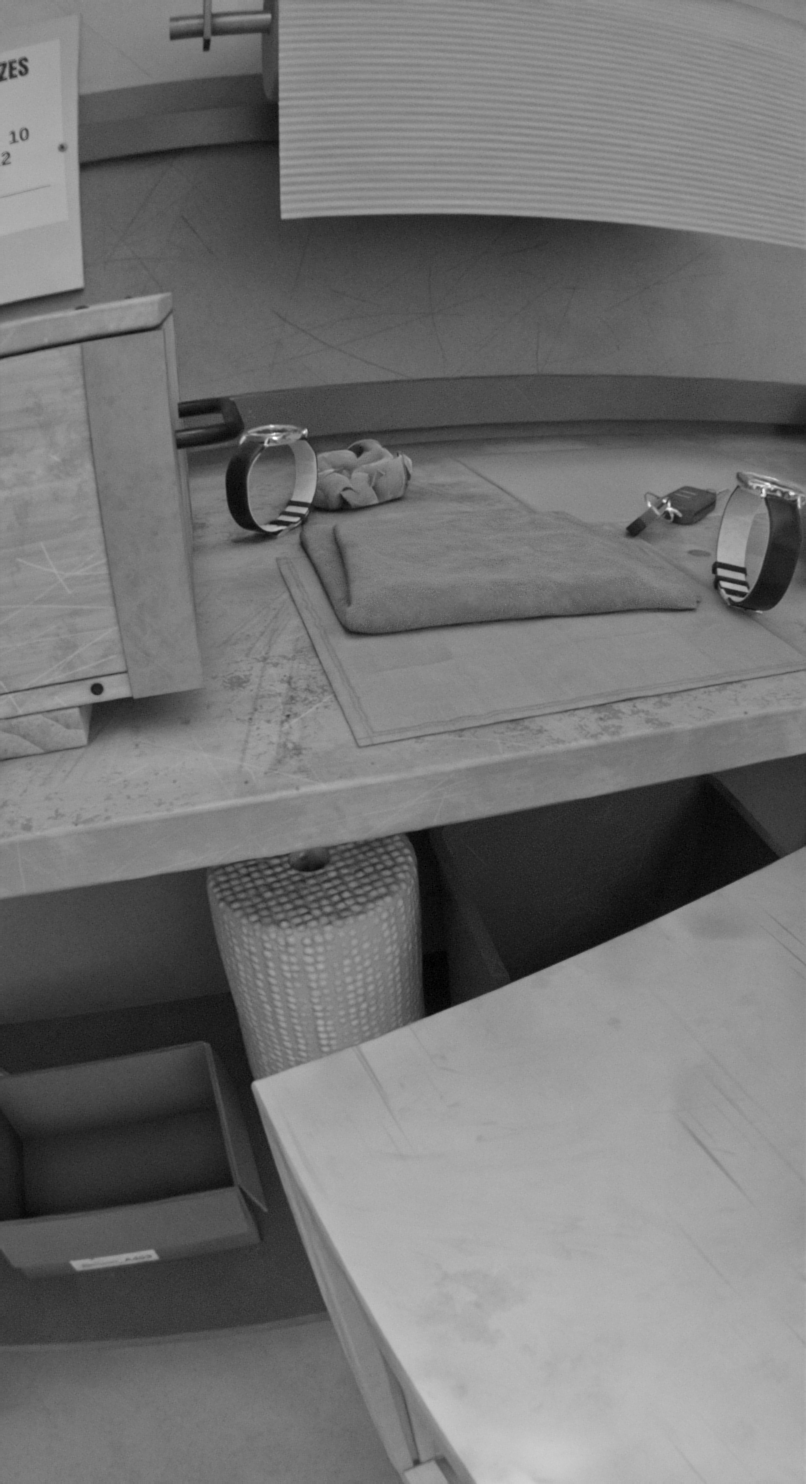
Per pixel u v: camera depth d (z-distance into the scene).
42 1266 0.732
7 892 0.310
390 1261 0.230
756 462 0.820
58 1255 0.708
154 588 0.328
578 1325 0.209
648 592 0.460
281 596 0.495
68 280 0.661
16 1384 0.747
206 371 0.773
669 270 0.840
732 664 0.413
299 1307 0.749
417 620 0.437
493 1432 0.180
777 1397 0.180
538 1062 0.298
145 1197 0.850
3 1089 0.842
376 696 0.387
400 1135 0.272
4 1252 0.686
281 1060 0.817
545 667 0.410
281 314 0.764
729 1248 0.227
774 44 0.515
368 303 0.782
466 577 0.455
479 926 0.746
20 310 0.679
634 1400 0.186
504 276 0.802
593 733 0.360
